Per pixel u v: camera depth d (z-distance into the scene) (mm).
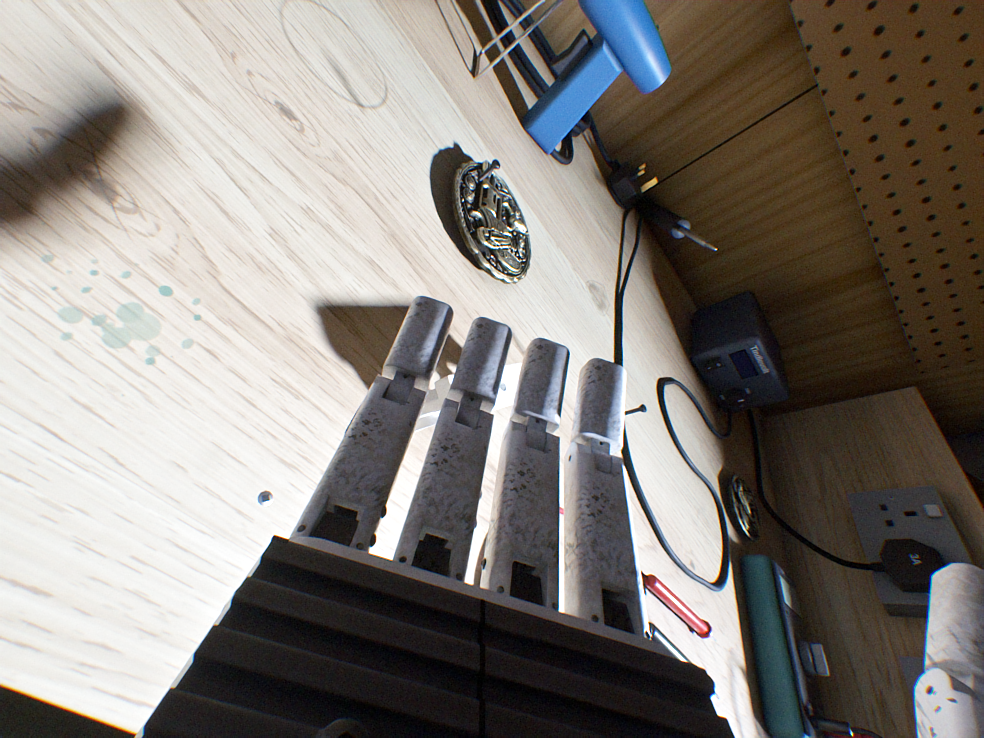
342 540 80
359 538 80
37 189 123
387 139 248
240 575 129
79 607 103
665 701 60
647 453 372
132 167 143
